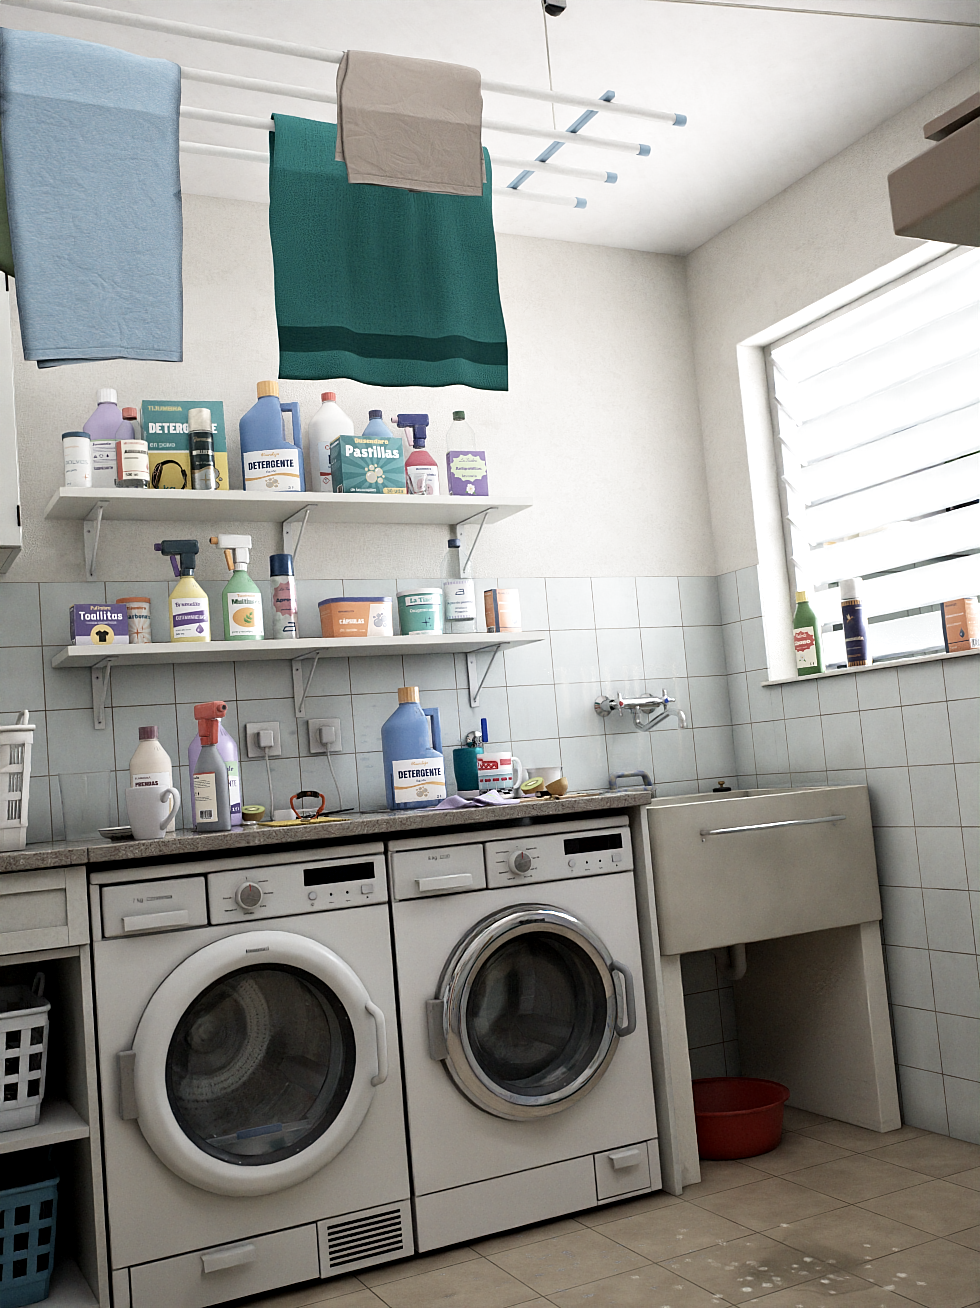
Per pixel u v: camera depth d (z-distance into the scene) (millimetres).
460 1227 2675
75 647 2800
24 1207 2832
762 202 3650
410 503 3204
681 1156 2952
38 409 3069
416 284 2350
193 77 2100
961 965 3091
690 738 3780
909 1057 3252
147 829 2522
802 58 2899
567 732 3598
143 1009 2444
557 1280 2471
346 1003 2578
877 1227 2601
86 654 2808
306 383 3383
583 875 2896
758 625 3726
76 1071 2486
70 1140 2584
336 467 3185
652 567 3802
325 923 2623
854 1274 2381
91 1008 2399
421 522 3455
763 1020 3620
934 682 3138
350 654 3281
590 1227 2739
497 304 2428
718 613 3880
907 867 3237
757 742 3748
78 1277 2490
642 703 3640
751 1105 3359
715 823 3067
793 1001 3502
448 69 2147
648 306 3911
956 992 3108
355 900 2650
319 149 2301
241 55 2701
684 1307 2302
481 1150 2714
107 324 1973
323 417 3268
